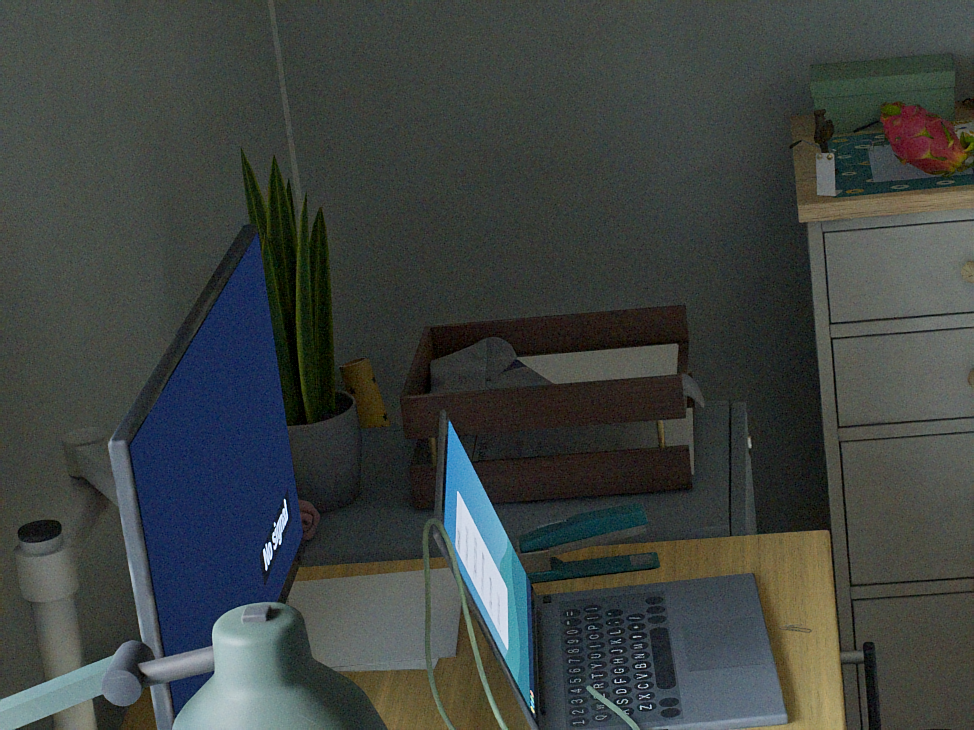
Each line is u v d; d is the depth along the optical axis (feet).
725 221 12.474
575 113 12.367
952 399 11.067
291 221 9.719
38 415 8.047
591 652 8.126
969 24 12.057
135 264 9.370
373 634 8.520
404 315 12.781
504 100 12.378
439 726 7.856
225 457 7.009
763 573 8.634
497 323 10.444
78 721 7.143
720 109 12.297
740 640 8.084
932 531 11.273
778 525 12.965
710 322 12.648
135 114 9.544
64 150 8.572
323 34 12.353
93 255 8.822
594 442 10.207
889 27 12.095
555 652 8.159
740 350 12.681
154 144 9.792
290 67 12.421
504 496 9.799
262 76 11.921
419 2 12.260
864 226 10.853
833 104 11.774
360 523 9.814
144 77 9.722
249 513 7.248
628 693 7.828
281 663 4.440
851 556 11.346
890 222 10.837
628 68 12.272
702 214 12.473
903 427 11.129
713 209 12.460
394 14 12.290
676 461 9.689
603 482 9.744
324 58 12.391
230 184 11.058
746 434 10.347
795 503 12.918
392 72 12.383
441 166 12.514
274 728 4.412
